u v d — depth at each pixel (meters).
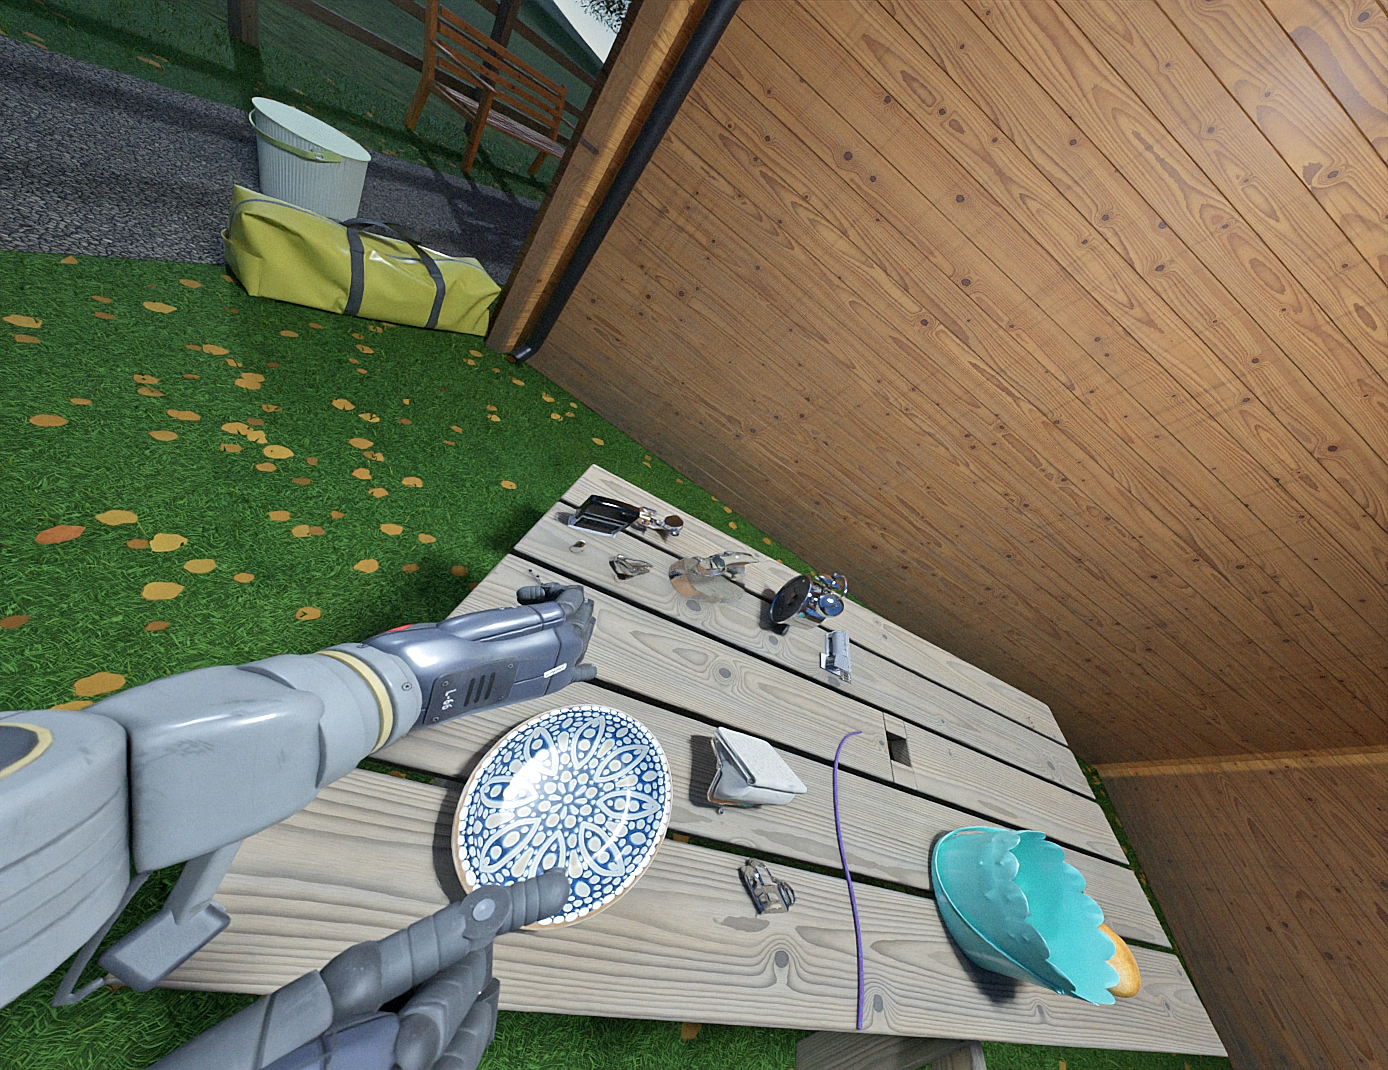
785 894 0.430
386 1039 0.112
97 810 0.106
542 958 0.330
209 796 0.126
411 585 1.119
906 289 1.465
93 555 0.823
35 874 0.094
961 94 1.156
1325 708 2.037
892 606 2.418
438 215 2.580
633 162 1.403
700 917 0.407
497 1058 0.712
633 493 0.772
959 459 1.783
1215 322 1.297
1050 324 1.414
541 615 0.235
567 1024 0.781
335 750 0.147
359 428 1.332
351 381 1.430
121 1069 0.542
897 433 1.788
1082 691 2.415
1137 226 1.217
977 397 1.615
